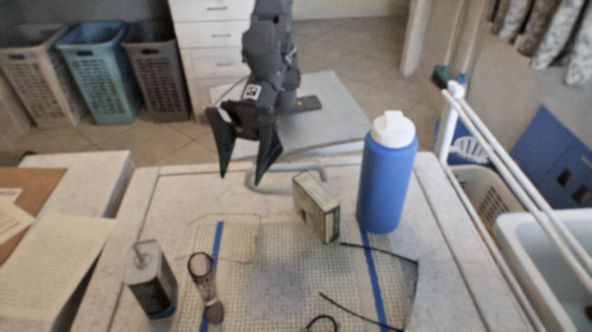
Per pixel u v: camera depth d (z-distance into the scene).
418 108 2.741
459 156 2.045
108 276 0.656
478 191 1.876
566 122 1.535
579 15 1.113
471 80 2.256
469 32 2.252
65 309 0.634
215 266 0.662
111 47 2.331
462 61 2.353
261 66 0.583
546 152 1.615
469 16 2.243
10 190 0.815
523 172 1.728
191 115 2.739
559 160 1.548
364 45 3.610
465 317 0.585
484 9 1.992
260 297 0.613
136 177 0.851
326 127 1.012
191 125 2.641
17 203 0.789
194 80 2.393
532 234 0.828
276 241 0.701
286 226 0.728
